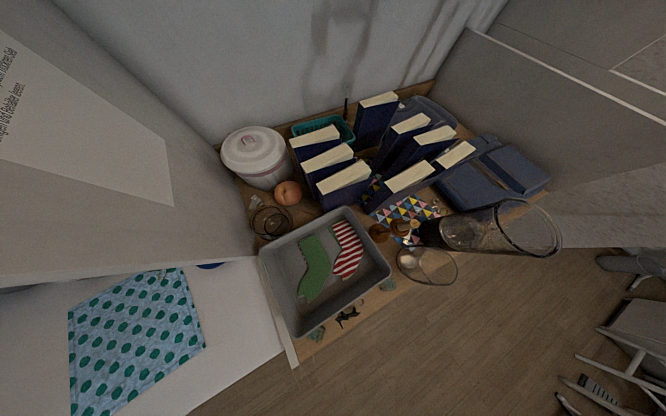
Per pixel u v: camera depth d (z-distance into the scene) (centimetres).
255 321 34.0
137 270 13.8
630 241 50.6
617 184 47.9
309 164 27.5
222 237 25.9
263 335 33.0
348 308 32.9
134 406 28.1
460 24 45.5
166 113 28.5
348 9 30.7
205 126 37.3
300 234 37.7
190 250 18.6
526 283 114.3
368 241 34.2
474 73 49.8
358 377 89.6
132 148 18.0
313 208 42.5
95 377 29.2
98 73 18.8
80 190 11.9
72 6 18.5
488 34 52.3
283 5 26.3
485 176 44.2
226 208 32.1
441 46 49.3
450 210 43.7
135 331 32.3
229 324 33.6
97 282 36.1
